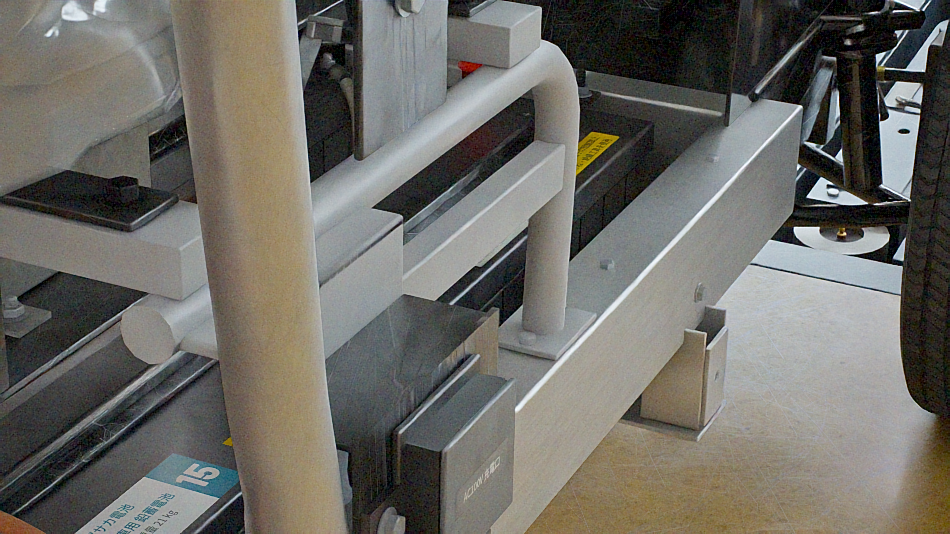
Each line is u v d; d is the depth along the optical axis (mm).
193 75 601
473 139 1431
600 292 1192
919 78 1782
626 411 1371
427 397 803
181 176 1354
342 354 821
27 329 901
